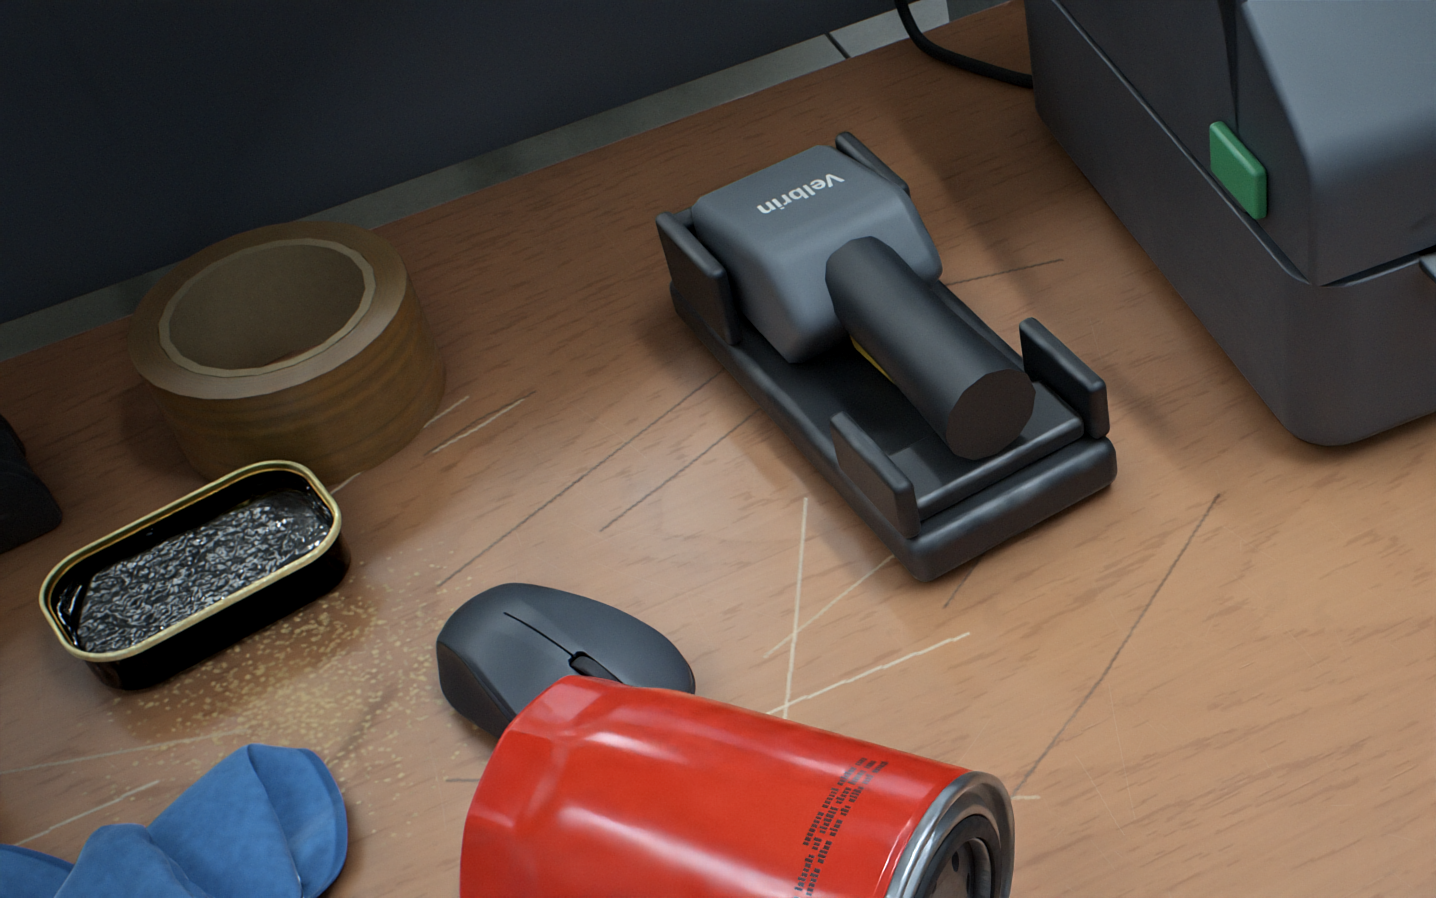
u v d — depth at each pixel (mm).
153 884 623
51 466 803
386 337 768
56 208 841
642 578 740
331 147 882
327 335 839
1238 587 717
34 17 788
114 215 855
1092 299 827
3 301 855
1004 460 720
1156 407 782
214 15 821
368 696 711
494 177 2437
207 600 721
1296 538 731
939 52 943
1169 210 783
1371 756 664
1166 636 704
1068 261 844
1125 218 835
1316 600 711
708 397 803
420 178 2446
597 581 741
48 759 702
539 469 782
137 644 700
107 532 776
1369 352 717
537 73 907
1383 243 683
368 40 859
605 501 768
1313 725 674
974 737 681
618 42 916
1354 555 724
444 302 855
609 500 768
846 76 946
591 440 791
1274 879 635
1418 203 677
